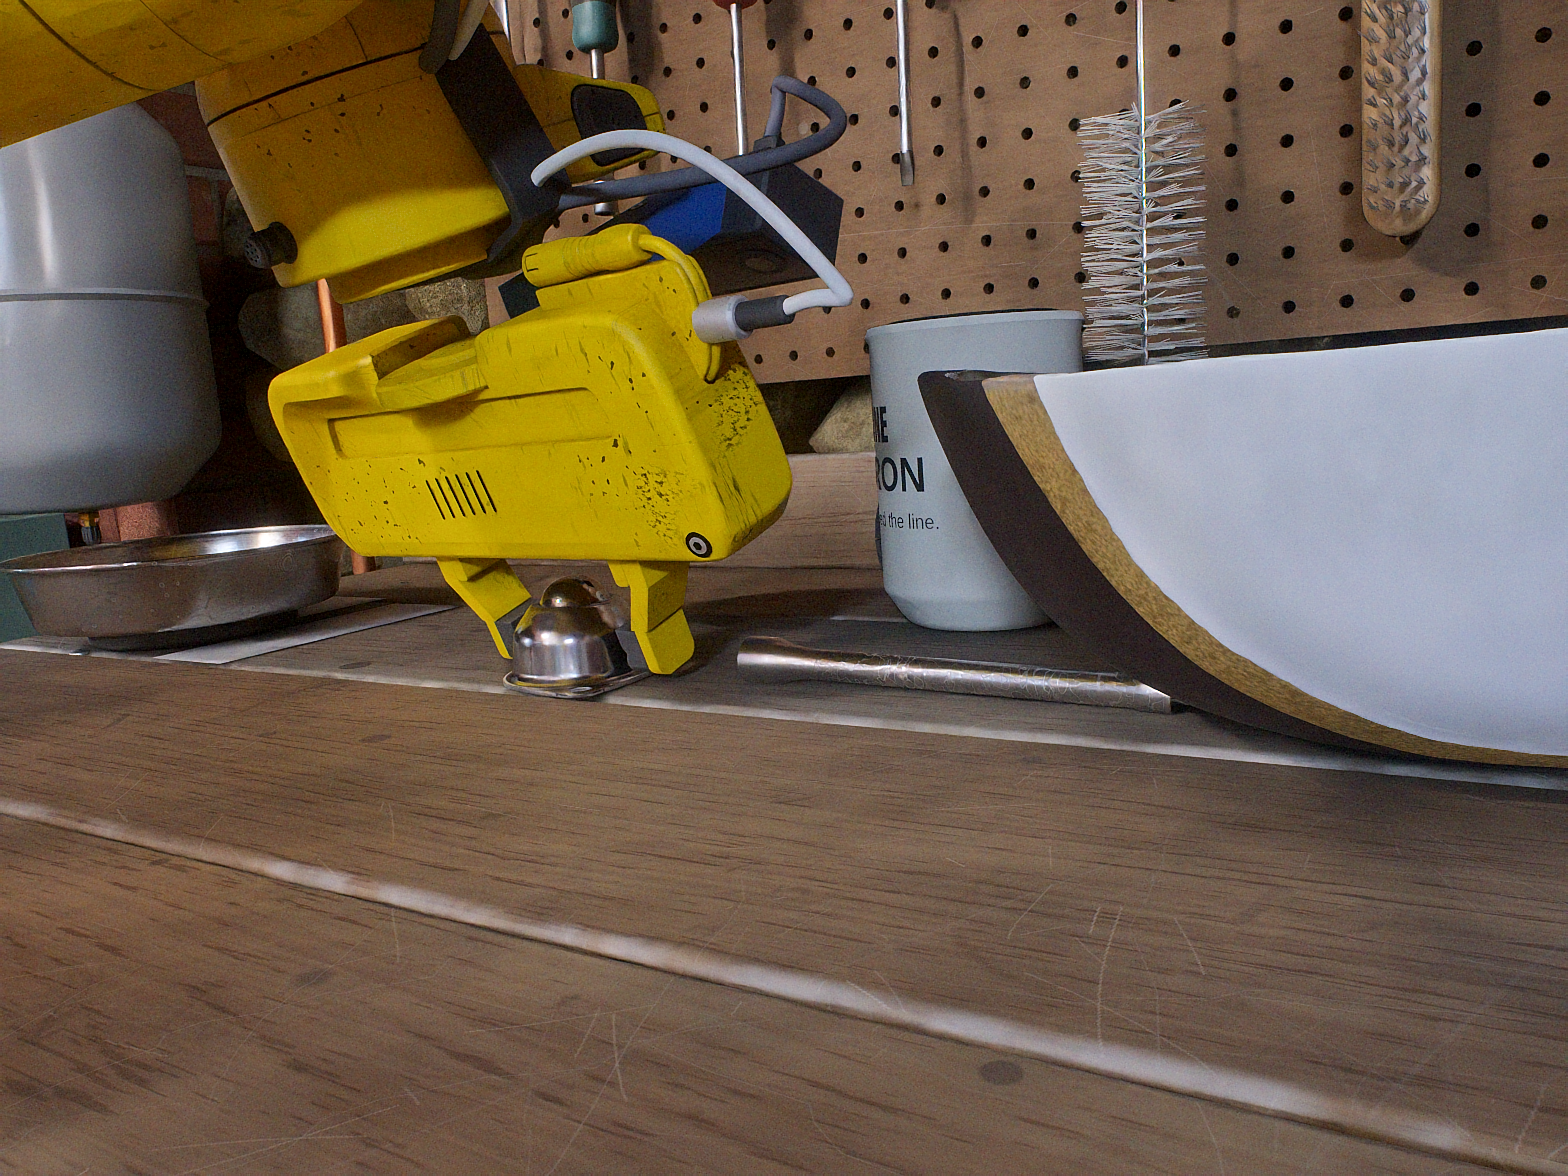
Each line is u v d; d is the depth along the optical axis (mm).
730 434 325
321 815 285
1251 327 588
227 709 406
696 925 208
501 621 430
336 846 262
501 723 359
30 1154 155
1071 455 226
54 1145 156
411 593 659
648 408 316
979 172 647
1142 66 537
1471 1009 163
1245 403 196
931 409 280
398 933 214
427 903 230
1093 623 257
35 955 217
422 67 313
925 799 264
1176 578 224
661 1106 155
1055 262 634
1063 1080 154
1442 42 527
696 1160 143
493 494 377
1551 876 202
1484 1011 163
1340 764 270
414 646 497
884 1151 142
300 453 427
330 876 247
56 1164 152
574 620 397
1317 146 560
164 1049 179
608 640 398
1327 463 193
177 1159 151
